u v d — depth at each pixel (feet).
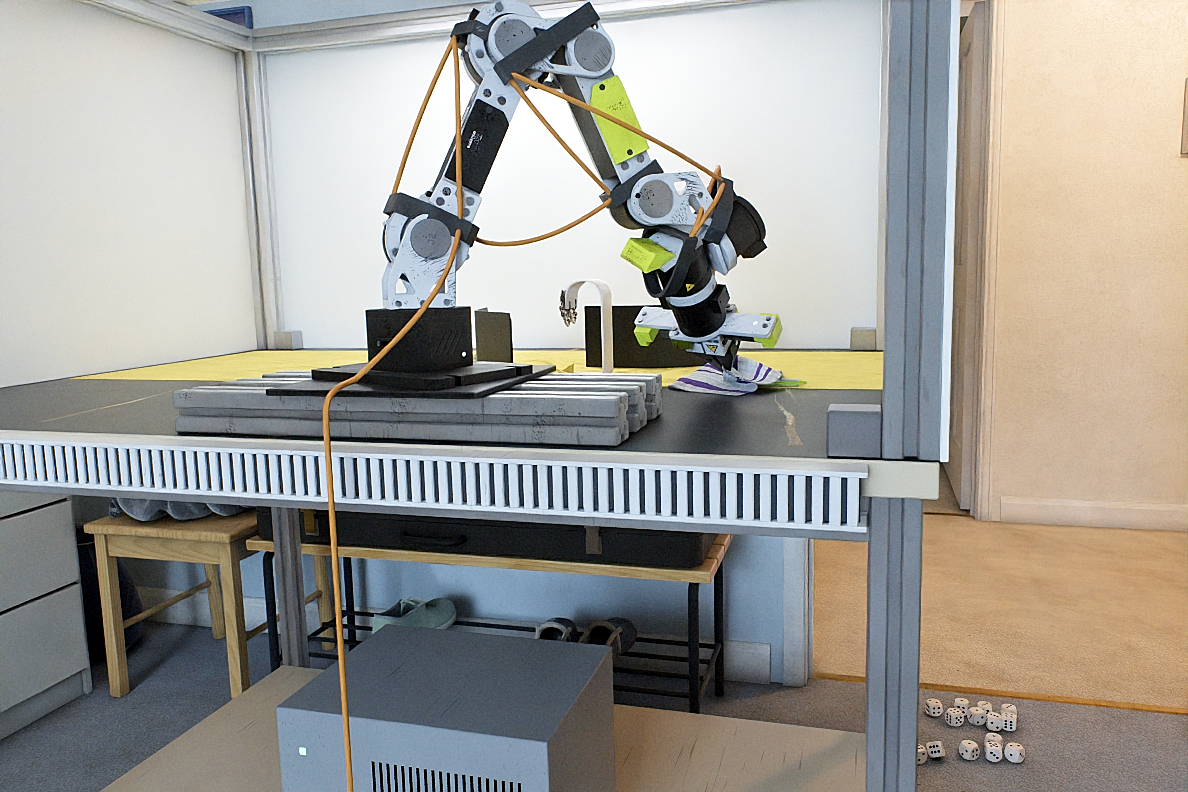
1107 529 11.228
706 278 3.085
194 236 5.365
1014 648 7.898
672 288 3.036
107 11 4.734
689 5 4.932
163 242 5.130
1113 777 5.917
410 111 5.535
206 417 2.807
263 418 2.749
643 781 4.667
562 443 2.476
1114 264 10.945
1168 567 9.822
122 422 3.082
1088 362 11.169
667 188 2.921
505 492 2.404
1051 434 11.397
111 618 7.306
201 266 5.424
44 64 4.378
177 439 2.788
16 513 7.306
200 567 8.856
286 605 6.134
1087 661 7.609
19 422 3.141
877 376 3.753
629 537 5.993
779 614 7.297
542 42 2.737
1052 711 6.792
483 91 2.752
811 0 4.799
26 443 2.841
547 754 3.378
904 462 2.189
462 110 5.439
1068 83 10.822
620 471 2.293
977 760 6.158
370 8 7.574
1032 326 11.290
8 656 6.718
